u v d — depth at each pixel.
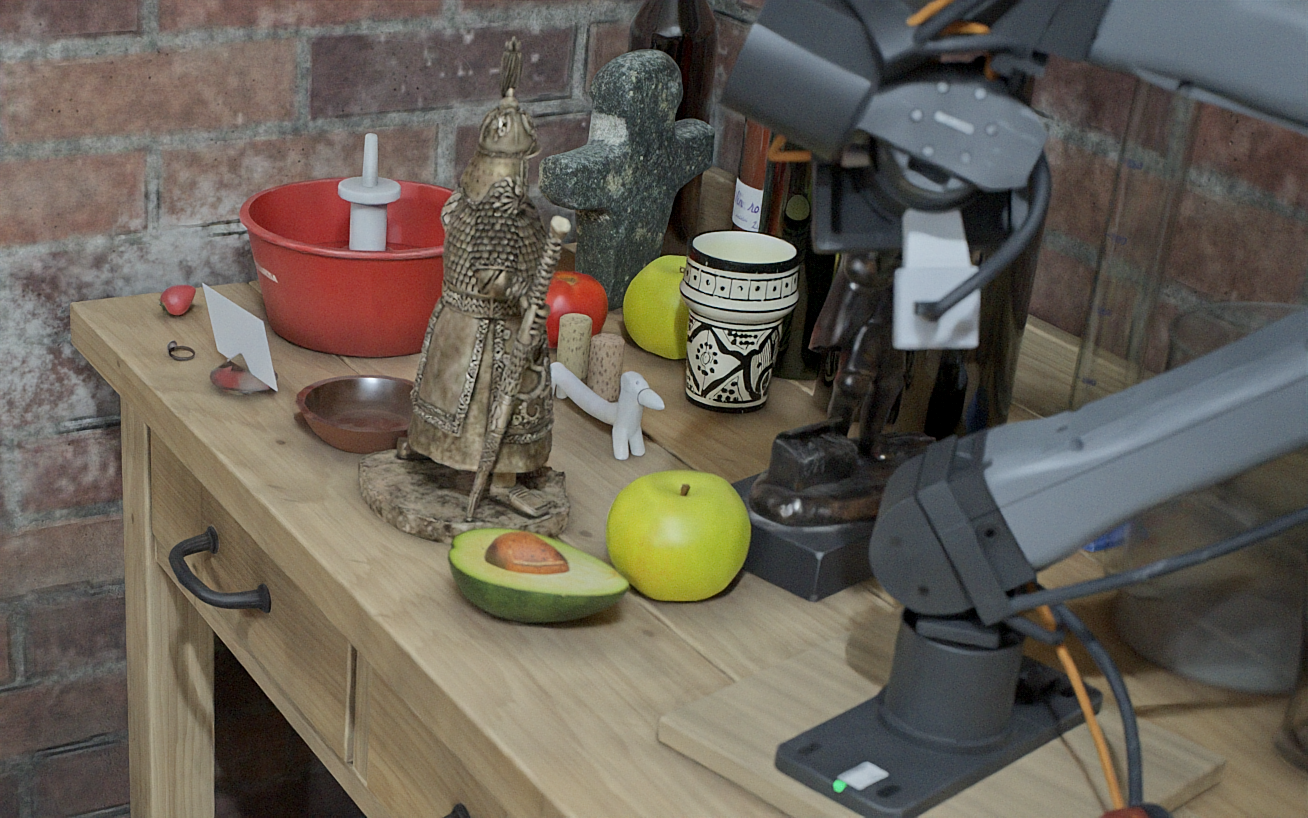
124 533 1.700
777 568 1.219
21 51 1.545
